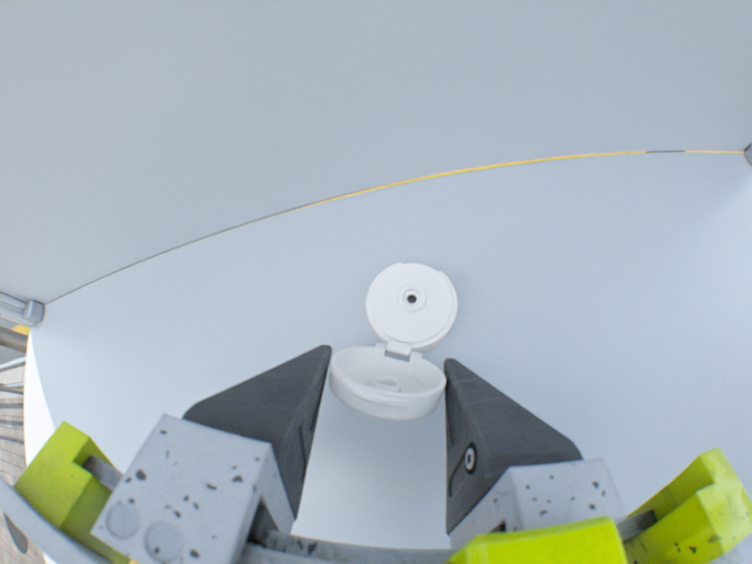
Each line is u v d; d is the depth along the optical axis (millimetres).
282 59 89
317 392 86
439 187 165
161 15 58
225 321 155
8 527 779
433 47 93
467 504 57
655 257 129
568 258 139
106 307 175
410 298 145
